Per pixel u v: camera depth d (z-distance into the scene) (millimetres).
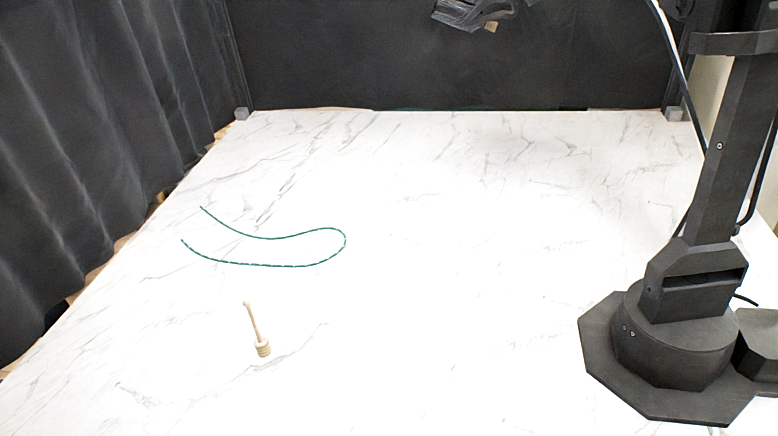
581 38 1145
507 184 993
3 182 698
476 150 1109
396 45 1210
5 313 701
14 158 719
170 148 1053
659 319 586
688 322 590
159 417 632
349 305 762
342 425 605
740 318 624
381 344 698
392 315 739
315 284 804
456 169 1052
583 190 958
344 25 1202
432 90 1261
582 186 969
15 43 719
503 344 683
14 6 710
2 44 690
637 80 1171
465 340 693
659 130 1121
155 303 796
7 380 697
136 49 947
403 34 1193
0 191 700
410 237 882
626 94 1196
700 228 521
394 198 983
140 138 993
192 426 619
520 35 1148
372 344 699
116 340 740
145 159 1012
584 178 991
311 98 1336
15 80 704
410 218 927
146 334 745
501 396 621
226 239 916
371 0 1146
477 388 632
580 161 1042
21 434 629
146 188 1023
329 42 1239
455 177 1027
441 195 979
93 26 866
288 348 704
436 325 718
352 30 1205
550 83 1223
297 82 1308
